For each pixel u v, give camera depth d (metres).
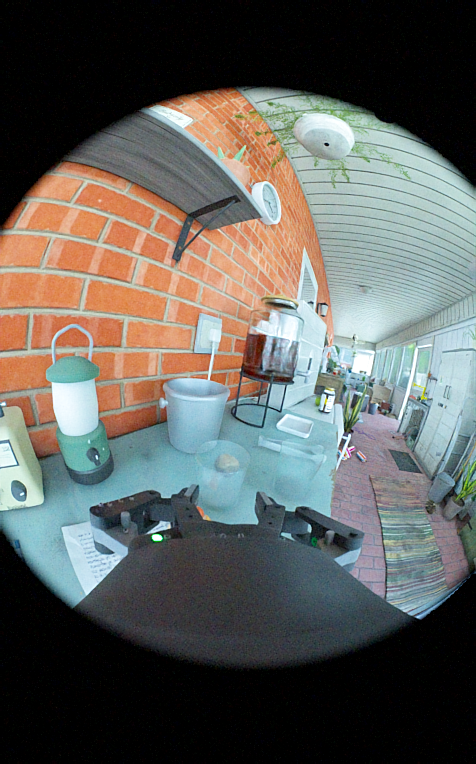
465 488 0.498
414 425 2.267
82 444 0.155
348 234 1.353
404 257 1.262
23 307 0.085
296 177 0.740
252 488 0.272
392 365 5.157
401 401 3.670
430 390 2.275
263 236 0.642
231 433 0.464
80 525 0.090
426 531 0.528
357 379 8.325
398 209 0.644
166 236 0.291
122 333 0.292
